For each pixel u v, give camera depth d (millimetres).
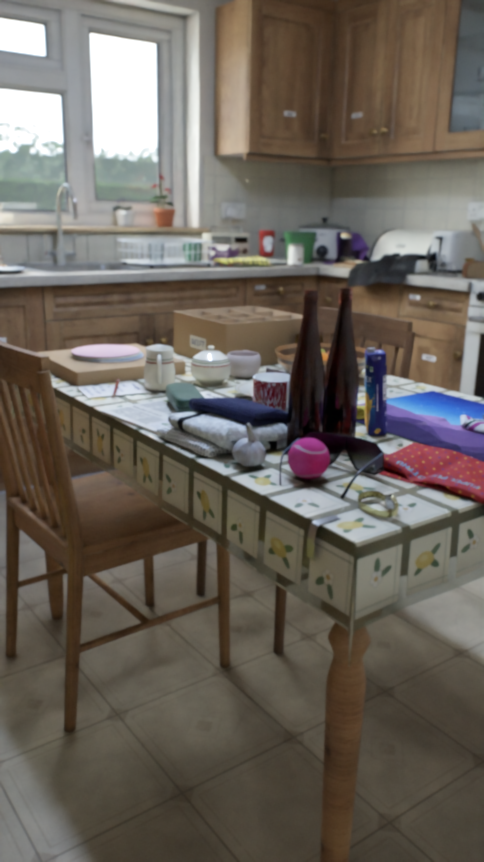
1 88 3348
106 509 1793
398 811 1484
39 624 2126
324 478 1180
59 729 1698
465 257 3377
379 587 994
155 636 2078
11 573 1908
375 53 3579
